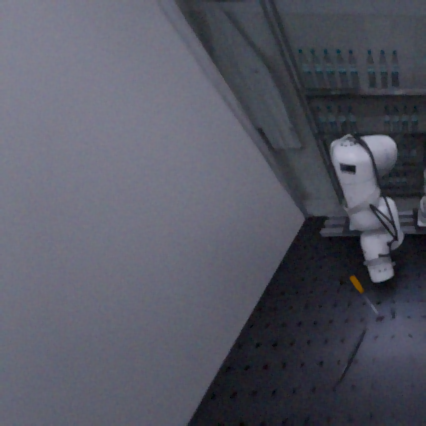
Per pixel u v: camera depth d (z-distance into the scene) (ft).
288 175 6.611
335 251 2.174
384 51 4.125
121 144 0.875
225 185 1.410
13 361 0.621
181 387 1.099
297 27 3.738
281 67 4.231
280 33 3.734
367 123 5.375
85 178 0.772
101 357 0.806
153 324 0.980
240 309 1.520
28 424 0.644
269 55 4.051
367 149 1.030
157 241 1.003
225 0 3.385
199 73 1.235
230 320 1.428
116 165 0.859
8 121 0.616
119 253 0.864
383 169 1.472
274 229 1.963
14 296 0.624
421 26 3.840
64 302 0.719
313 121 5.153
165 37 1.051
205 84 1.273
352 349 1.425
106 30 0.832
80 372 0.752
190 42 1.165
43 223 0.677
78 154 0.755
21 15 0.638
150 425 0.960
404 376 1.304
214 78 1.319
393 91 4.373
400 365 1.351
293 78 4.044
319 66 4.058
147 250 0.962
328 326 1.549
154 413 0.976
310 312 1.636
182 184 1.126
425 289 1.811
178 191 1.104
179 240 1.105
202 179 1.243
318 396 1.223
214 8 3.343
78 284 0.751
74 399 0.737
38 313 0.666
